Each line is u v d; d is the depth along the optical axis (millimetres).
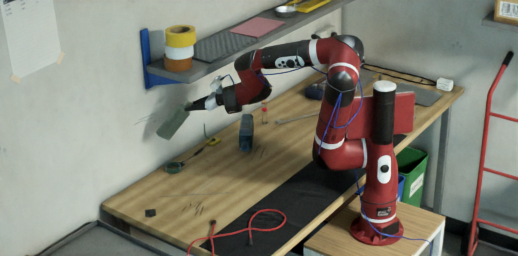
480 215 3889
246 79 2647
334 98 2379
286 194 2793
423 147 3961
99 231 2688
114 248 2590
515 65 3447
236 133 3268
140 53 2771
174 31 2737
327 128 2492
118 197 2808
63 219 2639
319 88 3548
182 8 2905
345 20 3967
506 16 3120
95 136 2679
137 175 2924
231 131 3287
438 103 3483
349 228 2812
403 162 3936
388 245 2701
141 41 2751
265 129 3294
